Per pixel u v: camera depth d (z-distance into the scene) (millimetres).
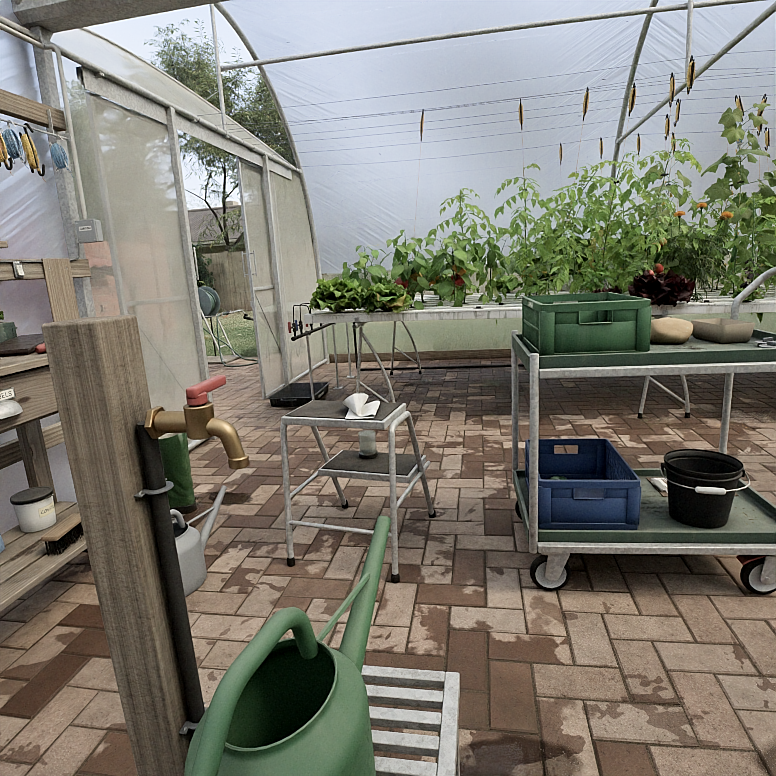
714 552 1486
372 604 731
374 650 1426
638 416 3292
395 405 1810
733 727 1114
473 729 1162
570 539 1565
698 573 1669
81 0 1931
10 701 1306
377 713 724
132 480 587
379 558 767
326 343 5923
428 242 3336
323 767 466
